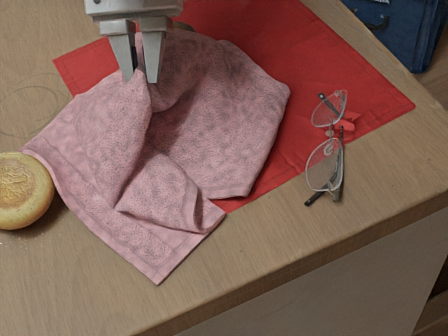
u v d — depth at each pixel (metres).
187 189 0.503
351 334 0.732
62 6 0.715
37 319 0.467
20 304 0.477
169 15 0.482
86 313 0.466
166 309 0.461
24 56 0.665
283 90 0.563
